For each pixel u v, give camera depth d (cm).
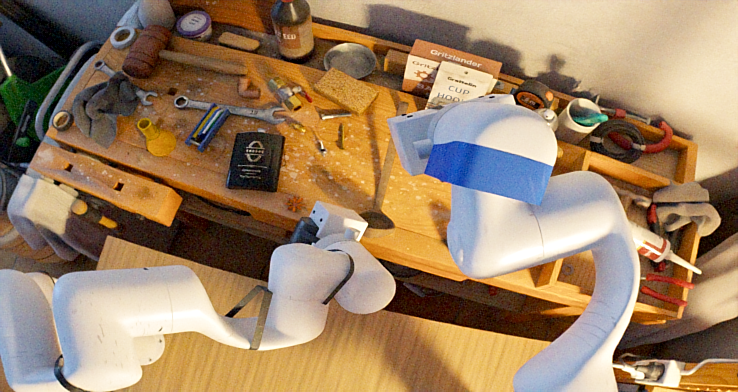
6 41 183.1
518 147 37.5
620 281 39.5
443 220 98.6
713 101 94.1
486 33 102.2
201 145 98.0
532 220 39.0
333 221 76.0
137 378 46.6
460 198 40.1
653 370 79.2
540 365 39.6
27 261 172.6
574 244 39.9
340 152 101.9
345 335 104.6
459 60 93.6
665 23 79.1
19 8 137.1
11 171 136.4
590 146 107.8
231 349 102.2
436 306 177.4
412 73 99.7
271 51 114.0
